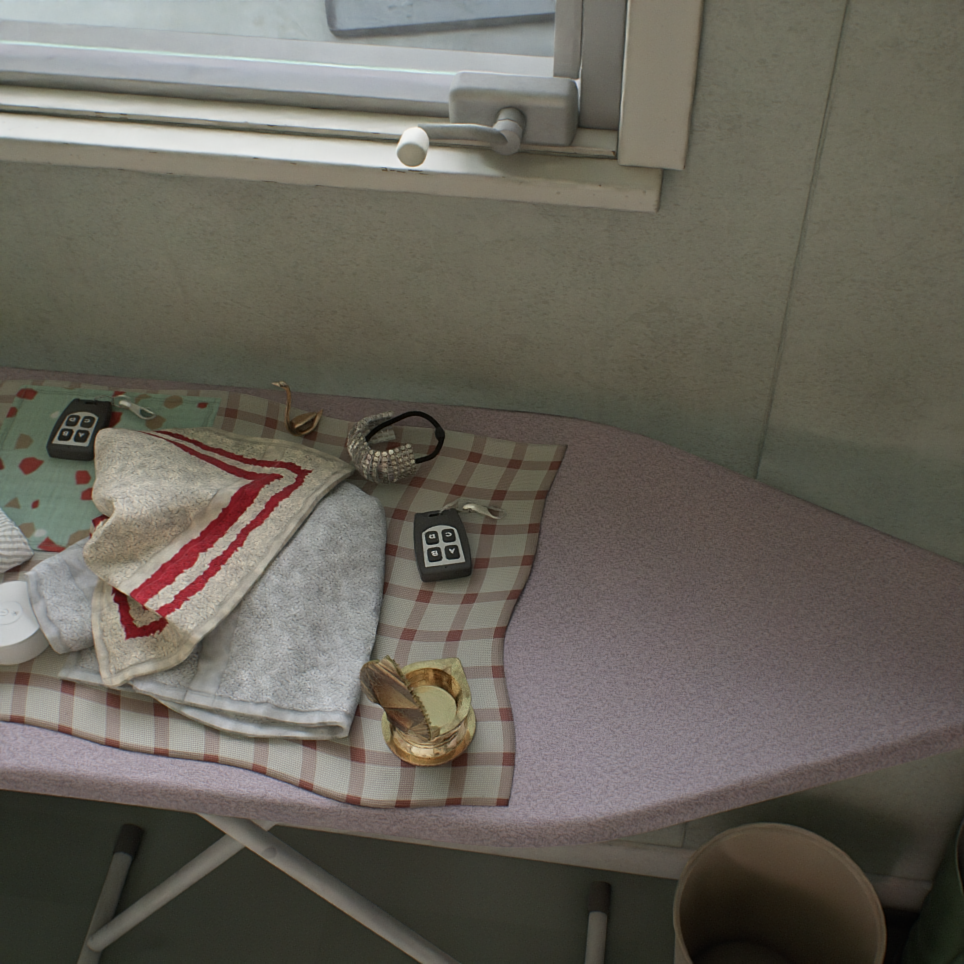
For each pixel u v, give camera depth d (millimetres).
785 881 1604
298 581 972
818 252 1018
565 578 1011
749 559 1019
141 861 1813
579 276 1071
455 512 1039
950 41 879
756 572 1011
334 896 1350
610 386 1154
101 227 1110
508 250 1062
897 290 1033
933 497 1193
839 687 944
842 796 1586
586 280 1073
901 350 1076
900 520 1222
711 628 979
